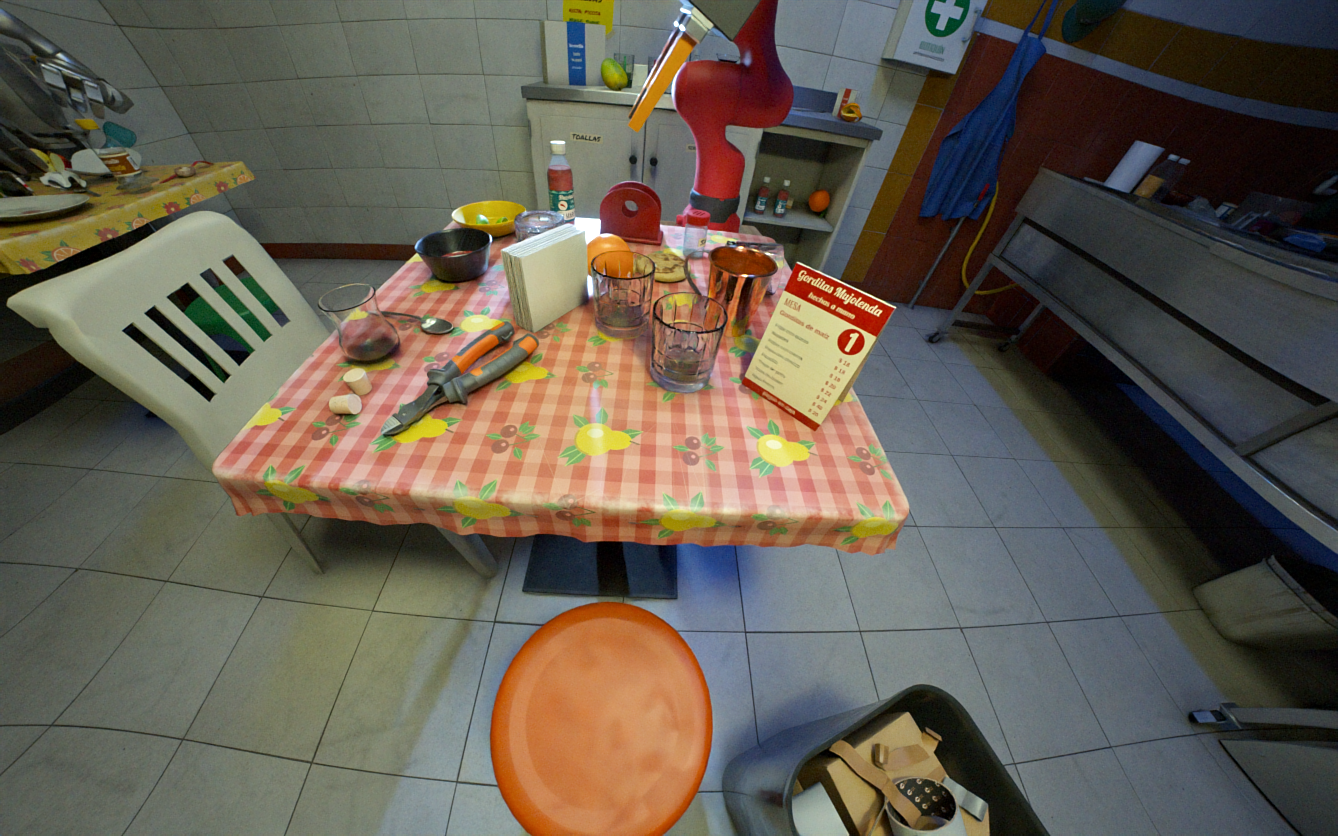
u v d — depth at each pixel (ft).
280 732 2.250
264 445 1.081
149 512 3.141
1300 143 4.864
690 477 1.159
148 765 1.991
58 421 3.707
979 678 2.922
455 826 2.081
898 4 4.194
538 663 1.591
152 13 3.973
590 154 4.622
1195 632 3.245
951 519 4.026
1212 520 4.328
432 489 1.046
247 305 2.208
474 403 1.286
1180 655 3.081
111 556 2.813
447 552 3.299
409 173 5.826
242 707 2.301
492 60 4.750
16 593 2.513
